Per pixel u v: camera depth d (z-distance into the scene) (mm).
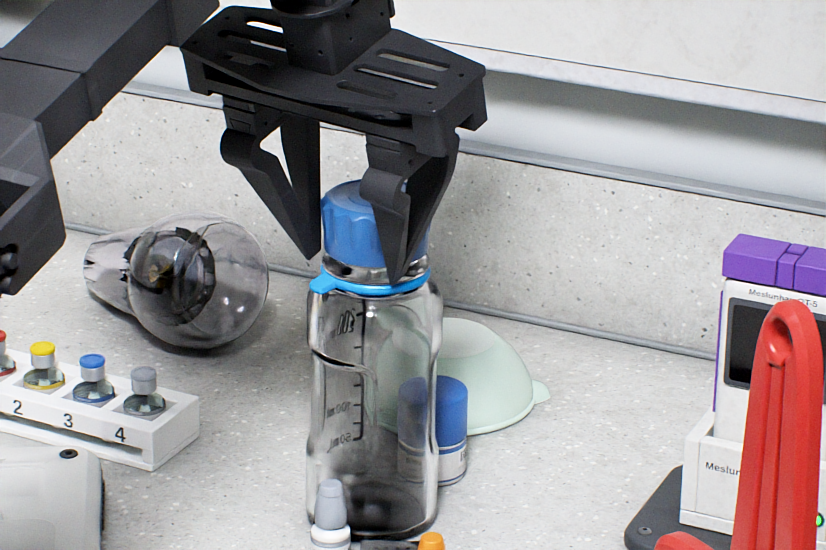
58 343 1424
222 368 1396
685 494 1213
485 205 1444
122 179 1554
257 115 1134
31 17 1553
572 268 1434
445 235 1464
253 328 1446
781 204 1359
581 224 1421
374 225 1150
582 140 1413
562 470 1288
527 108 1421
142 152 1539
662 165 1397
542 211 1429
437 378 1274
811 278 1151
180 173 1533
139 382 1286
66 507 1192
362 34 1105
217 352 1415
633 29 1334
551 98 1412
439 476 1266
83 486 1212
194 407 1307
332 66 1094
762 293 1165
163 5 940
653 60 1335
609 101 1397
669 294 1412
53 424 1302
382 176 1097
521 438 1320
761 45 1304
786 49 1299
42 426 1319
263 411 1347
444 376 1276
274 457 1298
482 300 1469
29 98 885
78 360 1404
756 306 1167
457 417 1257
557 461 1297
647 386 1380
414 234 1142
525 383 1348
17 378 1328
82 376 1304
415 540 1219
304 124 1166
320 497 1162
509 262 1451
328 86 1090
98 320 1454
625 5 1331
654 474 1284
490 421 1325
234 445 1310
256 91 1124
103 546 1210
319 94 1085
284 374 1390
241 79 1109
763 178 1372
